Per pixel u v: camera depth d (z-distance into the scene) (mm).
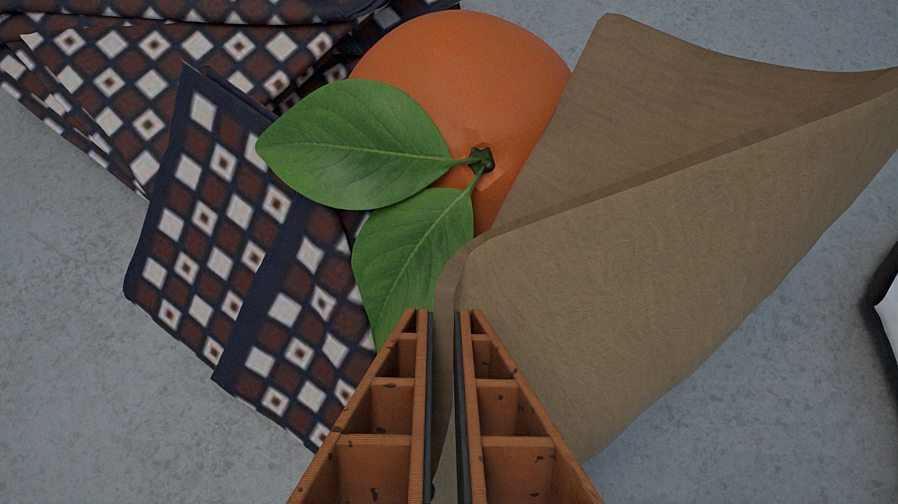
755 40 325
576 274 132
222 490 240
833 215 141
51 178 278
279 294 218
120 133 250
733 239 129
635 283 134
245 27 263
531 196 190
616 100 200
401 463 88
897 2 340
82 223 272
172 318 249
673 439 256
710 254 131
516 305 135
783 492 251
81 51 254
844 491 252
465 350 109
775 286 151
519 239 127
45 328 256
